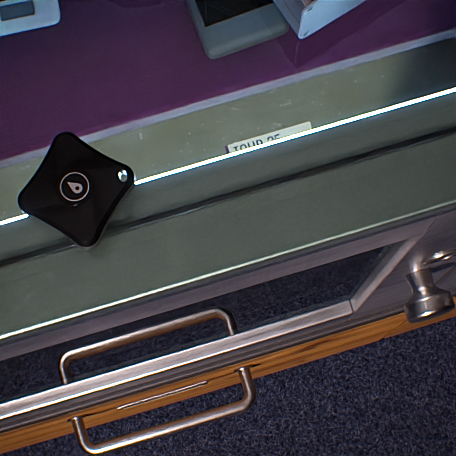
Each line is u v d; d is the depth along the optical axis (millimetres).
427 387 1441
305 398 1440
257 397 1440
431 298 741
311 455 1427
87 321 509
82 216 474
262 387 1442
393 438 1430
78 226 474
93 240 474
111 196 476
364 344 1350
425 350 1449
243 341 930
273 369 1284
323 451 1428
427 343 1451
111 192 476
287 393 1441
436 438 1430
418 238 605
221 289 559
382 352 1449
